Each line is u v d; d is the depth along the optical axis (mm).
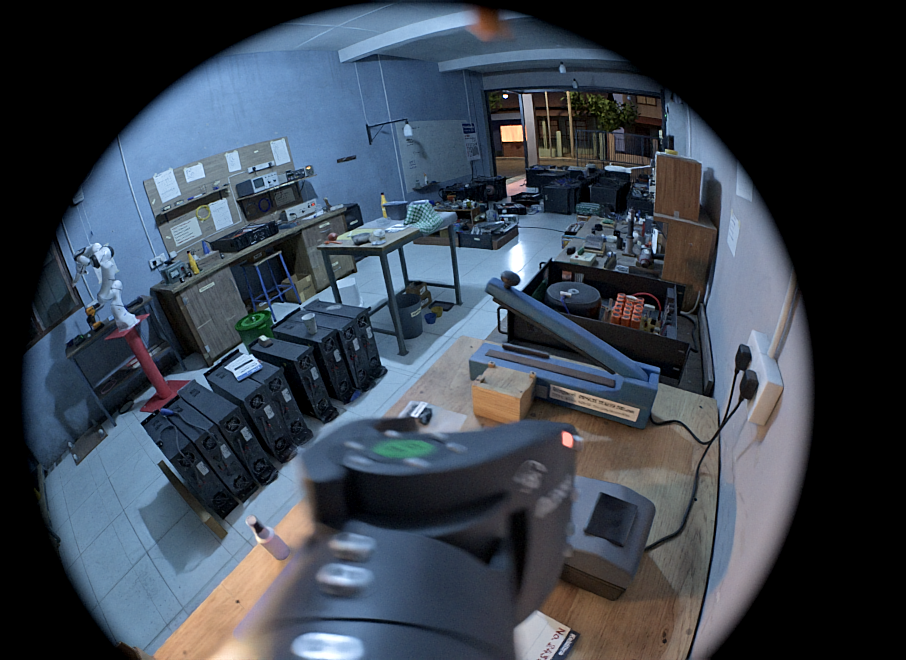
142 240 2656
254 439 1804
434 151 5880
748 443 480
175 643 470
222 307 2989
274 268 4096
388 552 70
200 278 2718
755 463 425
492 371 837
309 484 90
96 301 2418
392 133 4890
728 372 708
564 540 144
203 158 2828
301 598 56
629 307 1090
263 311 2801
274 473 1891
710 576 441
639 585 470
